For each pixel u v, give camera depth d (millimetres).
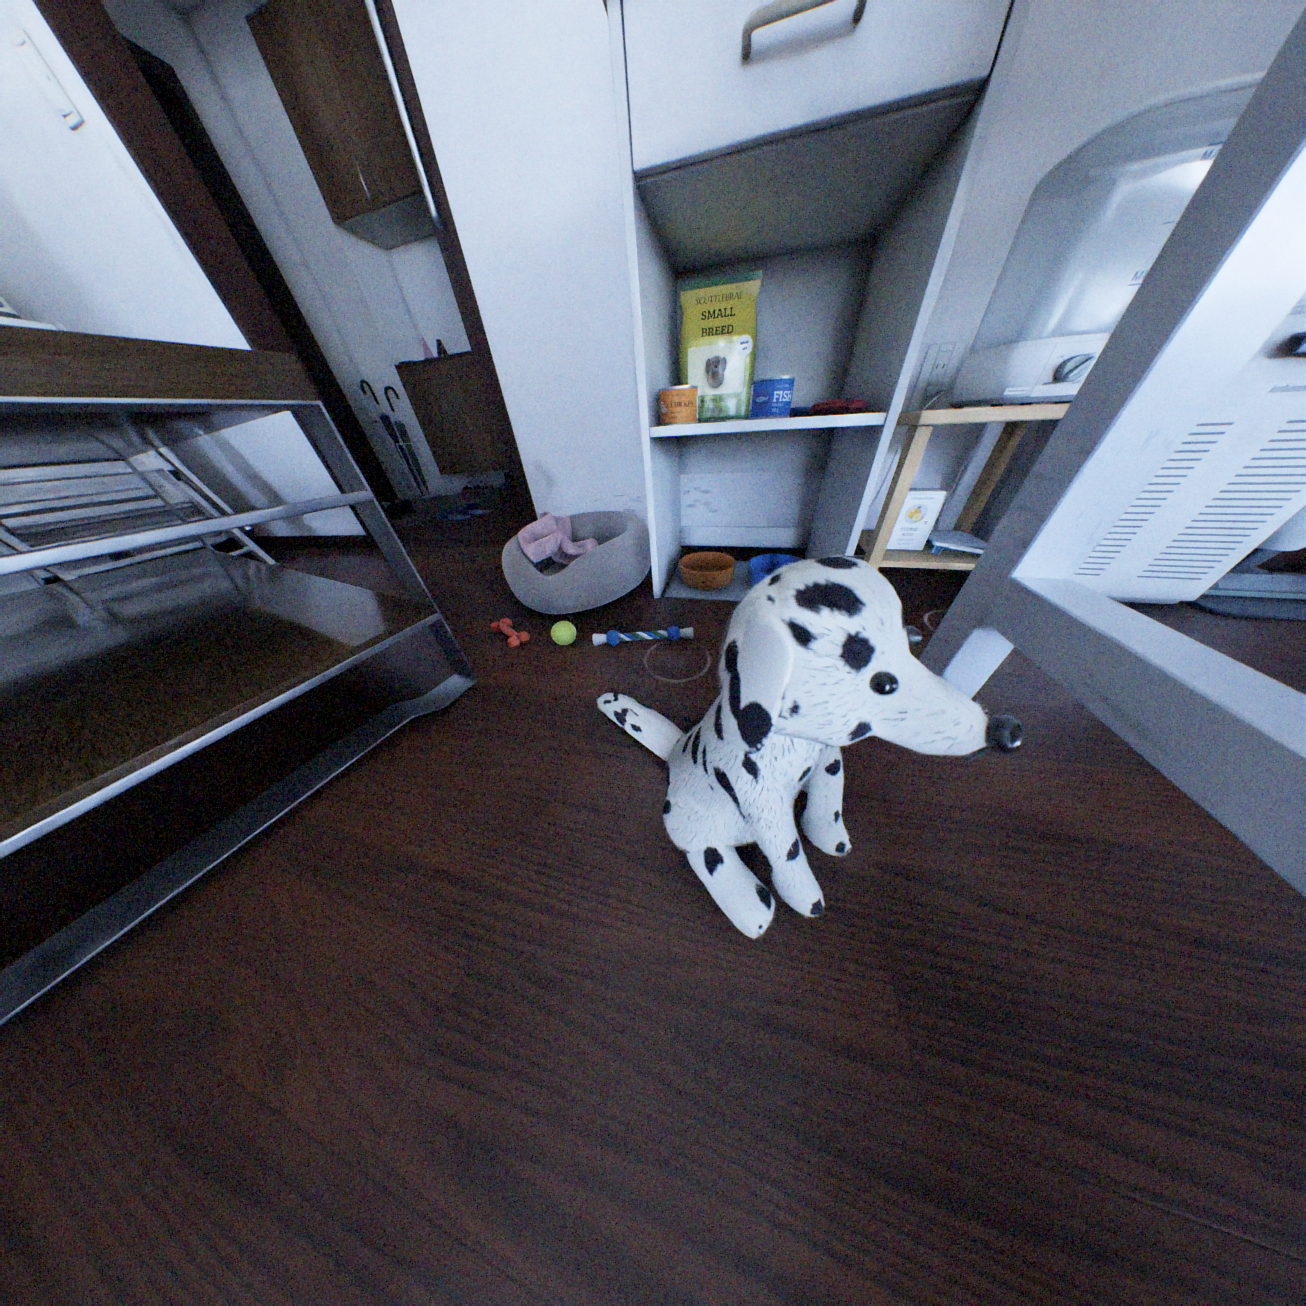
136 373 205
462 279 751
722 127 329
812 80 300
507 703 483
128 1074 201
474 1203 160
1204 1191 148
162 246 815
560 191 599
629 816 330
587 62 502
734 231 487
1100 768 333
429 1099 188
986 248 523
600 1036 206
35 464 609
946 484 742
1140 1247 139
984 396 471
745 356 606
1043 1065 183
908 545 639
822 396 679
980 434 632
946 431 684
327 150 1503
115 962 249
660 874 284
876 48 282
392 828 332
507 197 620
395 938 255
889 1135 169
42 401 180
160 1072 201
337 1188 165
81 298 959
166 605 512
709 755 230
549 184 597
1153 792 308
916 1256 142
